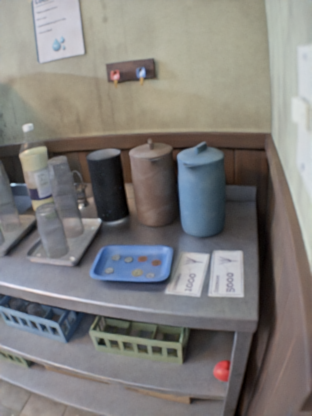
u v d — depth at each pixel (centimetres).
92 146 99.9
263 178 92.1
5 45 90.3
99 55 86.0
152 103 89.9
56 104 97.5
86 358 88.3
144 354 85.4
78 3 78.1
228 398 72.1
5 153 110.5
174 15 75.0
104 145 98.6
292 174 49.4
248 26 71.4
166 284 66.5
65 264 74.9
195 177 73.3
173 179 84.2
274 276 67.1
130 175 103.7
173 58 81.6
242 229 82.2
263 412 50.2
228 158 92.2
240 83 80.3
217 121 87.6
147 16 76.8
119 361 86.7
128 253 77.1
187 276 68.0
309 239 35.2
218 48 76.9
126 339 83.5
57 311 101.6
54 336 93.8
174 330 90.7
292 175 49.4
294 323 30.7
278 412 36.4
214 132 88.3
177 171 98.7
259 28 70.8
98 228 86.7
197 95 85.3
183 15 74.4
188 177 74.3
